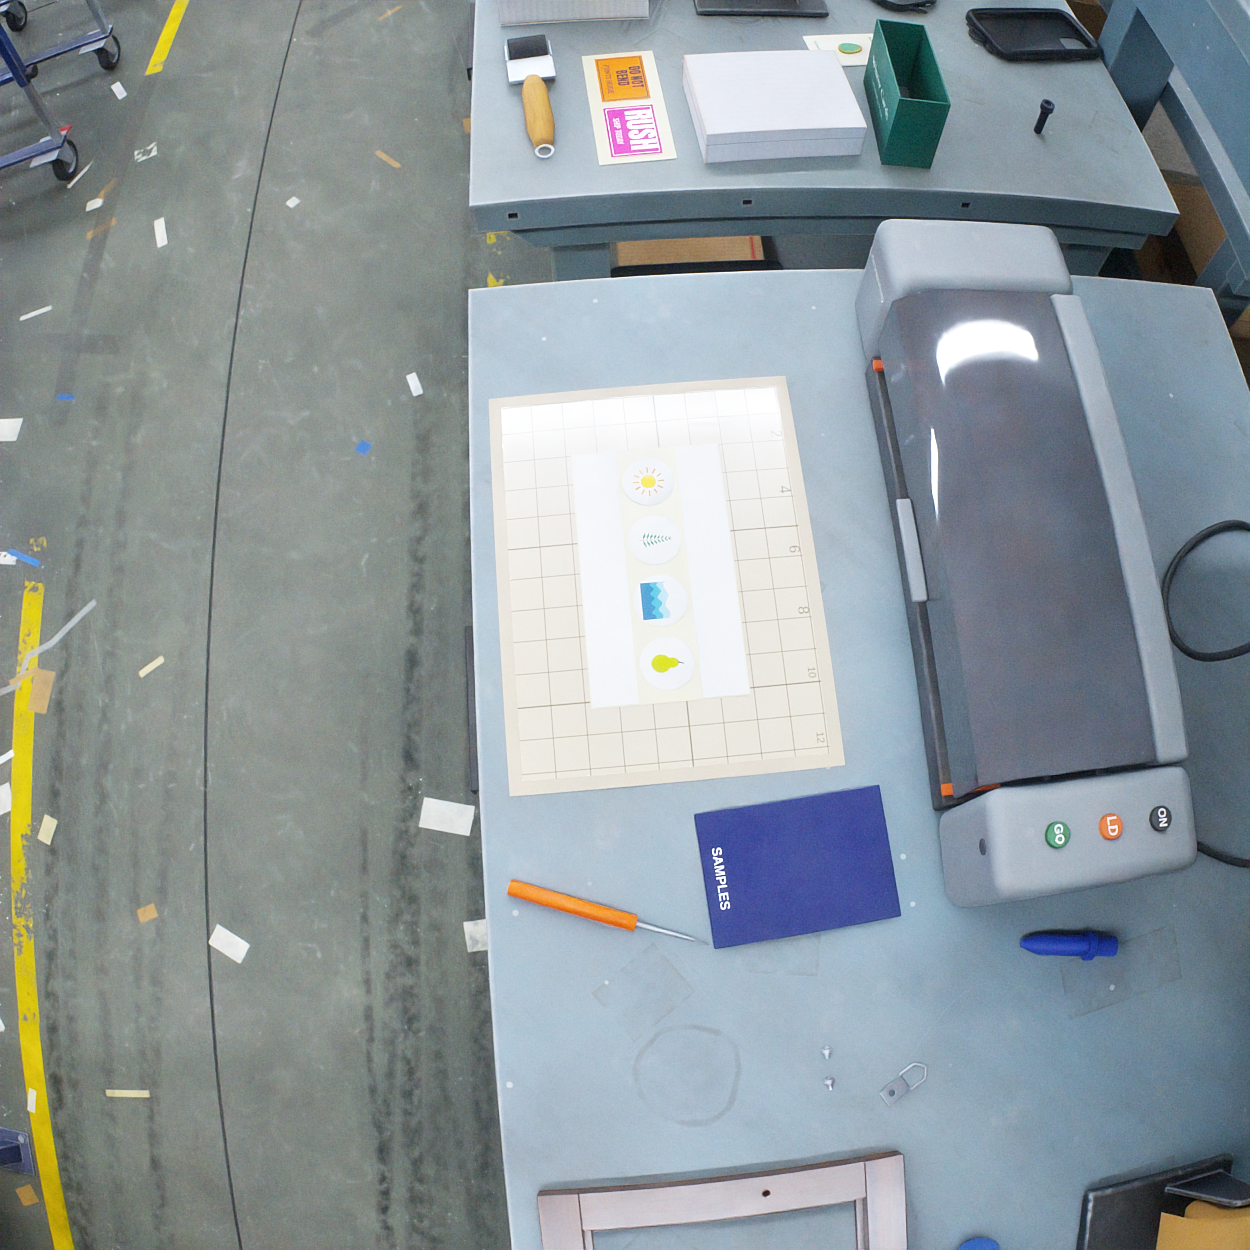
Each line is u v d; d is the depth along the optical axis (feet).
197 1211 4.820
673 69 3.211
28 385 6.303
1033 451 2.290
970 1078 2.319
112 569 5.893
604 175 3.068
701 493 2.744
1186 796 2.068
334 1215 4.843
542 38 3.138
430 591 5.814
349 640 5.742
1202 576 2.673
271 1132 4.976
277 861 5.401
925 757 2.548
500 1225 4.839
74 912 5.310
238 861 5.401
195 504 5.998
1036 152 3.114
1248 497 2.742
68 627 5.792
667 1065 2.351
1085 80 3.247
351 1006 5.182
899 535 2.638
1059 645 2.159
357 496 5.986
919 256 2.453
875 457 2.779
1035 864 2.035
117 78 7.229
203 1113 4.997
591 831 2.513
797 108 2.974
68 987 5.183
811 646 2.629
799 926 2.421
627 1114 2.319
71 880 5.363
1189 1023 2.325
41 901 5.325
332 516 5.954
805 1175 2.205
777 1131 2.299
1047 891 2.037
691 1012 2.387
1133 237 3.292
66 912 5.309
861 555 2.700
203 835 5.441
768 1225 2.228
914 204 3.127
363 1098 5.040
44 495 6.052
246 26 7.308
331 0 7.347
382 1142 4.971
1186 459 2.777
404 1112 5.020
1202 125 3.211
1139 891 2.434
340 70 7.044
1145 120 3.547
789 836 2.482
